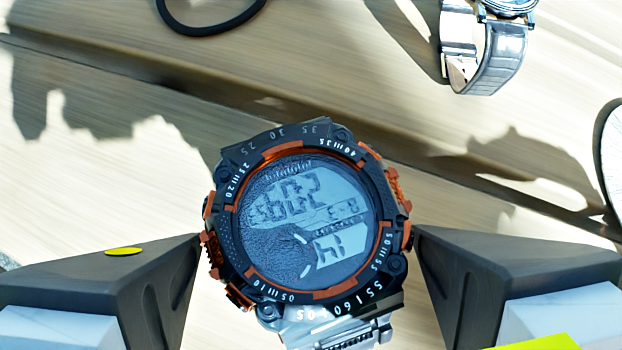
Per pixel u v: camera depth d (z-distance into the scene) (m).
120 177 0.169
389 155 0.205
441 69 0.195
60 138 0.174
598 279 0.058
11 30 0.212
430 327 0.152
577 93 0.198
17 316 0.051
